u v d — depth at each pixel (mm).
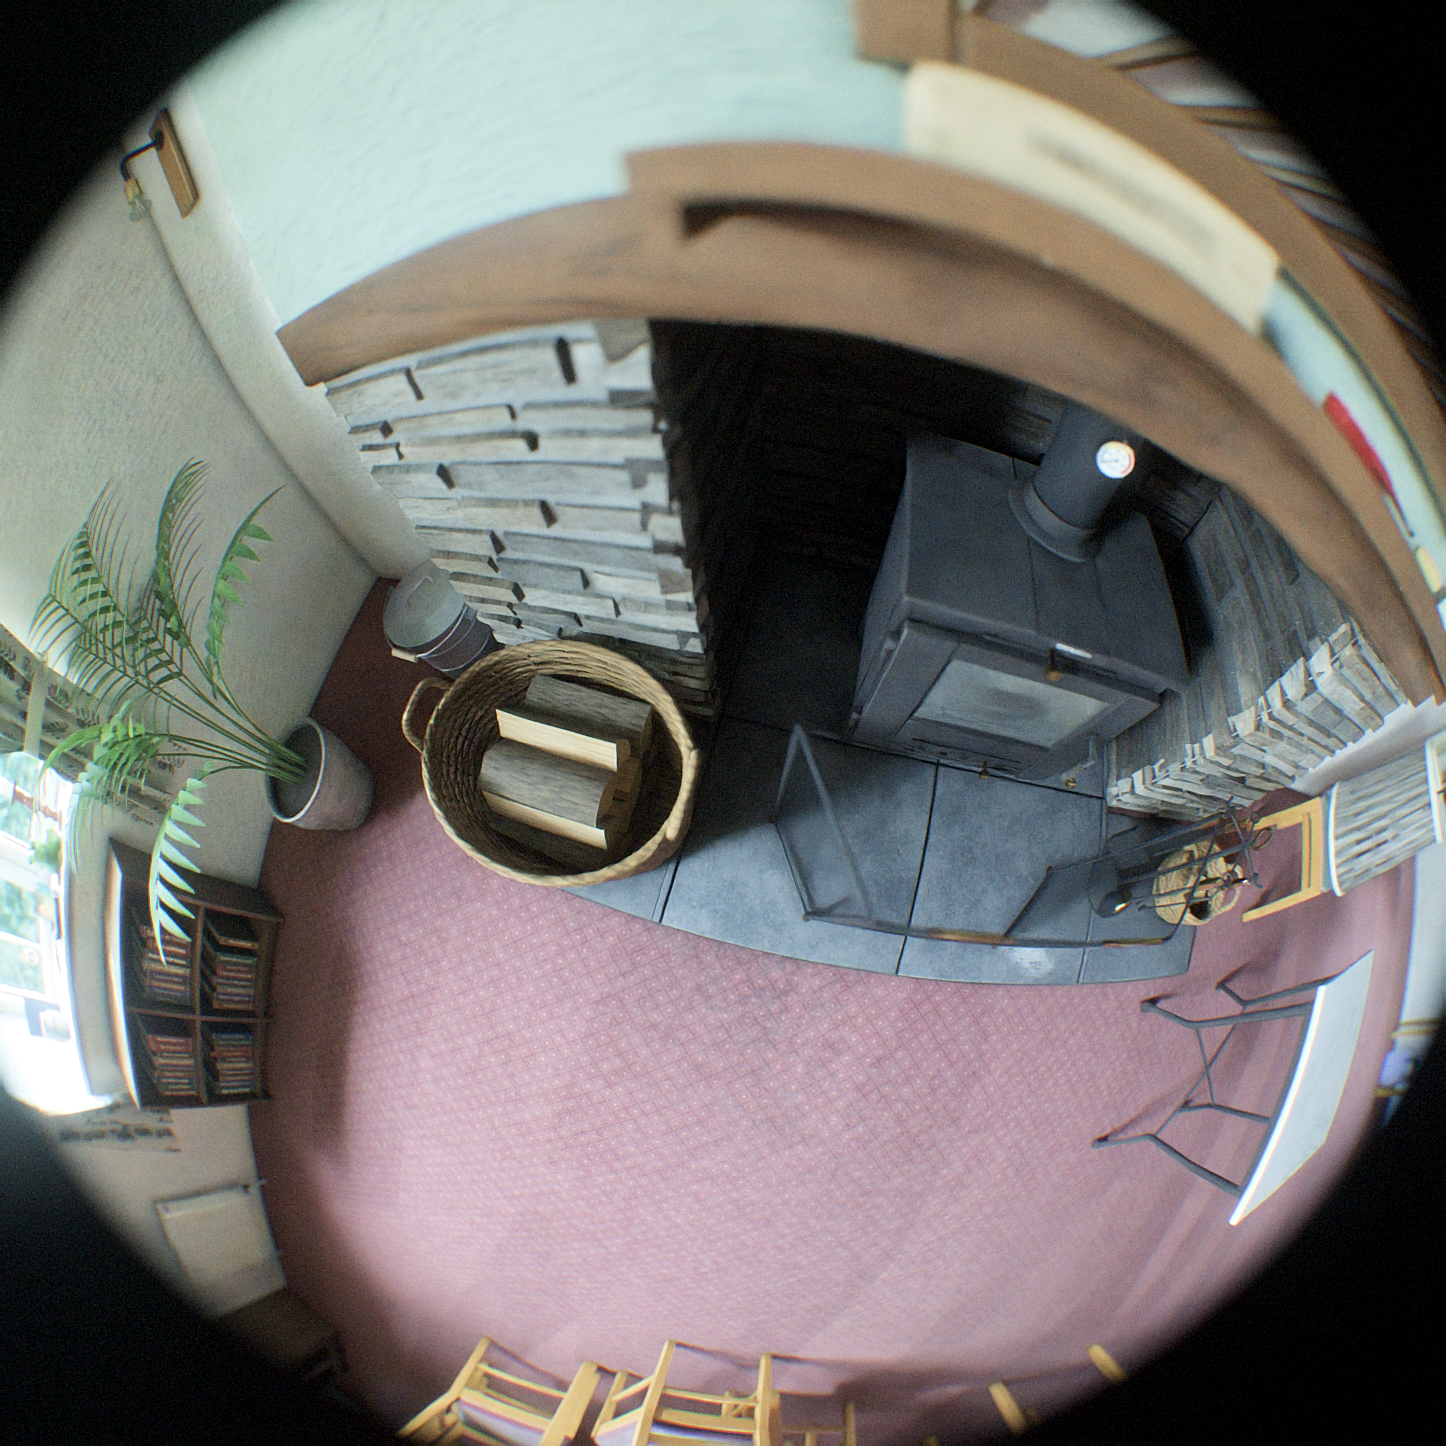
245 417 766
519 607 950
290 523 1107
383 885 1111
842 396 916
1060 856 997
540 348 392
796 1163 750
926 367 764
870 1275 487
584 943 1040
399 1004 962
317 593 1310
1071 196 73
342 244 231
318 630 1351
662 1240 635
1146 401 228
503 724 964
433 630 1098
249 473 871
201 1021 593
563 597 867
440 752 914
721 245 261
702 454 622
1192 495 661
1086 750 780
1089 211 74
